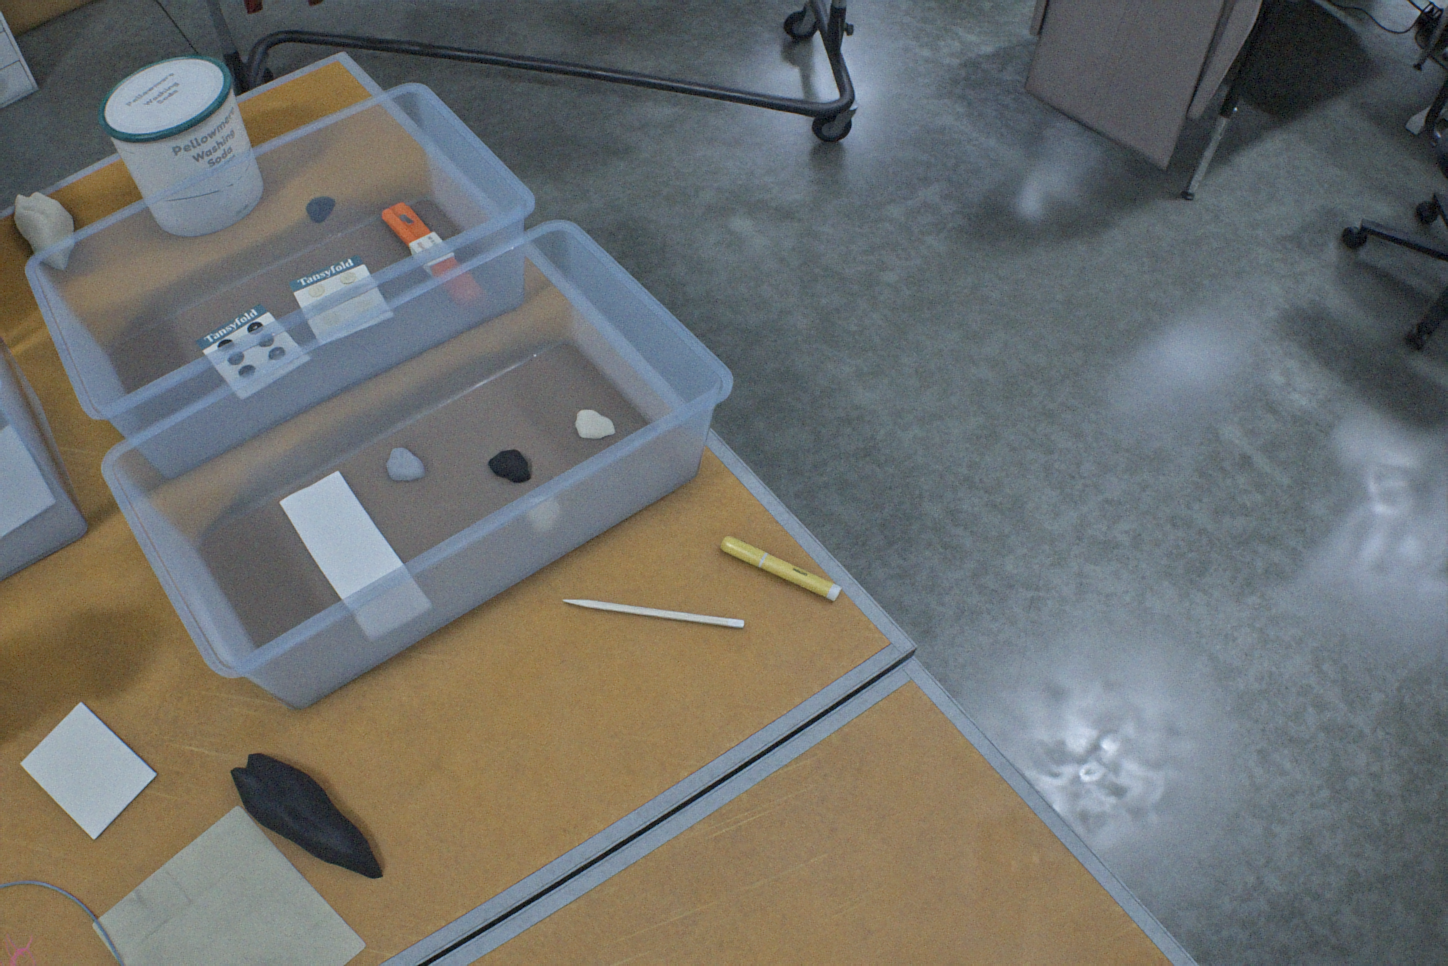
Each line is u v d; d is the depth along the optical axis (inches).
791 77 114.48
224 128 49.62
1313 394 93.06
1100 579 83.40
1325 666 79.28
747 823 38.62
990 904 36.97
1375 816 72.80
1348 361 95.19
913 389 92.69
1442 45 125.33
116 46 120.53
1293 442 90.27
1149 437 90.36
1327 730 76.52
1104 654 80.13
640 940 36.42
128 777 38.87
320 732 40.22
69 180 56.37
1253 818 73.19
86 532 44.60
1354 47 123.07
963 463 88.87
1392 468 88.96
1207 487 87.80
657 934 36.53
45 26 124.15
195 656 41.73
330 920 36.49
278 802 37.26
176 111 47.98
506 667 41.70
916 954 36.10
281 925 36.31
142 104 48.40
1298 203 106.34
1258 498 87.27
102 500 45.43
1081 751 76.21
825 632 42.50
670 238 101.60
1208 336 96.31
